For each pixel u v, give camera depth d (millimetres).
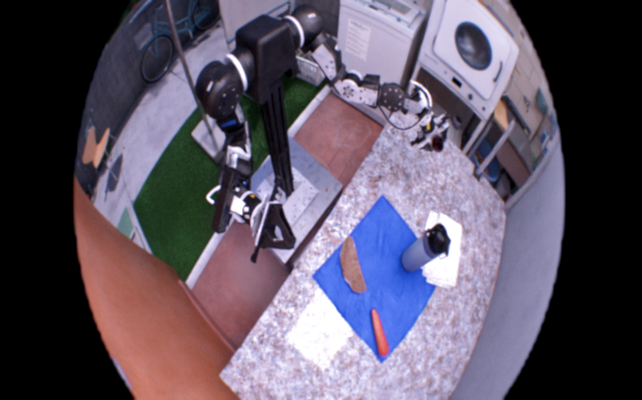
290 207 1094
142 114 2020
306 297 733
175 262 1404
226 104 446
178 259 1417
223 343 1130
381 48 1358
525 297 401
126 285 531
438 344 654
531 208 579
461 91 1142
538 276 345
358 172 915
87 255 255
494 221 849
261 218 482
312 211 1102
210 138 1698
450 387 562
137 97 2155
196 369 620
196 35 2670
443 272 733
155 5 1470
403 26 1117
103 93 1260
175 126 1901
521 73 858
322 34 551
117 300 387
